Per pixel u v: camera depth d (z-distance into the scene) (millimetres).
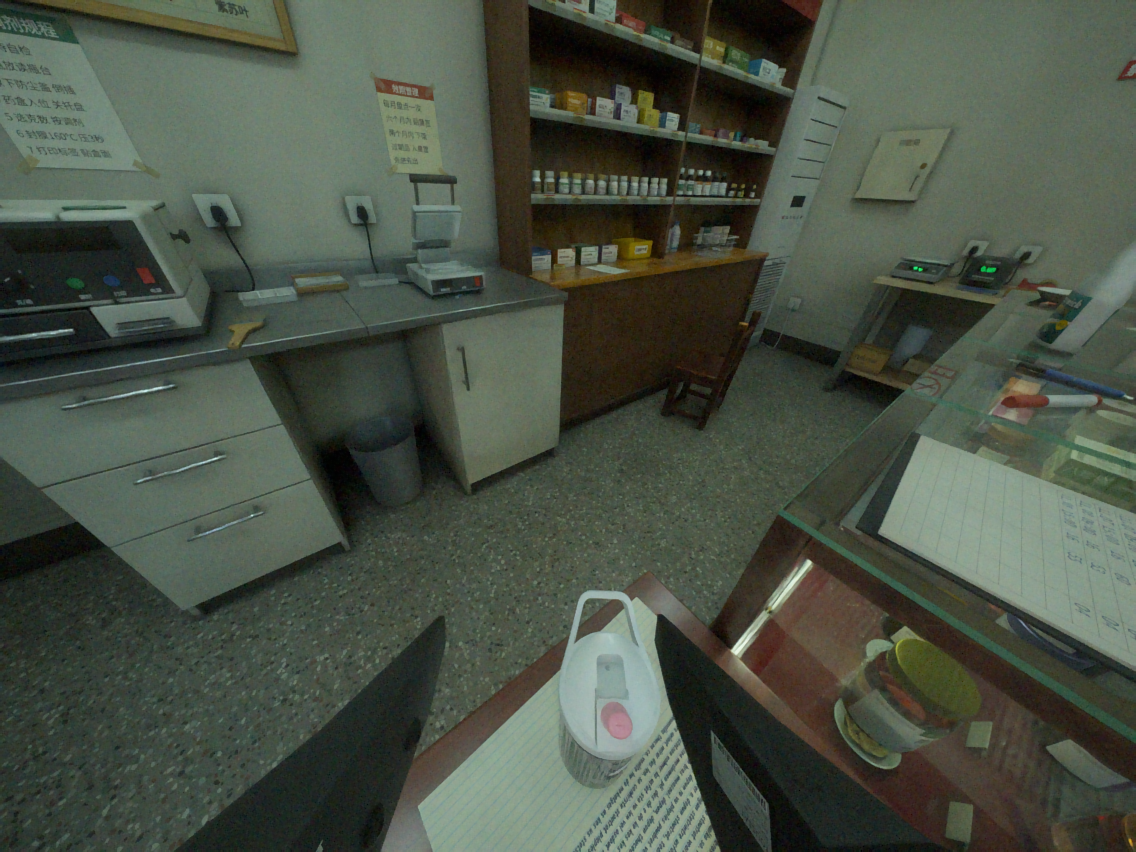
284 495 1082
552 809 303
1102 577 257
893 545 277
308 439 1411
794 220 2629
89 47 850
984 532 287
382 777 70
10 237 637
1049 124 1833
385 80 1184
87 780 823
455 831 290
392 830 290
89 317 733
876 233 2485
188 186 1041
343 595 1205
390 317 1037
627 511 1563
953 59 2001
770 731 67
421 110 1278
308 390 1480
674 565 1348
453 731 343
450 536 1419
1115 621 230
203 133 1012
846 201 2556
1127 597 244
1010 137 1936
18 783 815
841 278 2722
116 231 704
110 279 726
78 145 902
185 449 885
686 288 2099
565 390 1863
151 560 950
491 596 1221
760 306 3112
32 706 930
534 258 1618
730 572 1332
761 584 354
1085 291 622
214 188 1073
